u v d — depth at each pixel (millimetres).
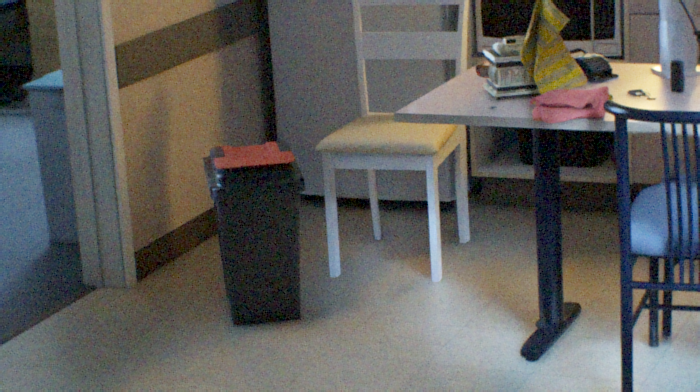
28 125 8116
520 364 4781
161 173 5821
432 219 5466
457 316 5192
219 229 5432
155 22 5734
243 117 6349
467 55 6114
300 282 5597
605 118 4382
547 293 4897
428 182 5437
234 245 5140
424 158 5436
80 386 4818
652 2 5801
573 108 4415
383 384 4698
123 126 5583
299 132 6388
